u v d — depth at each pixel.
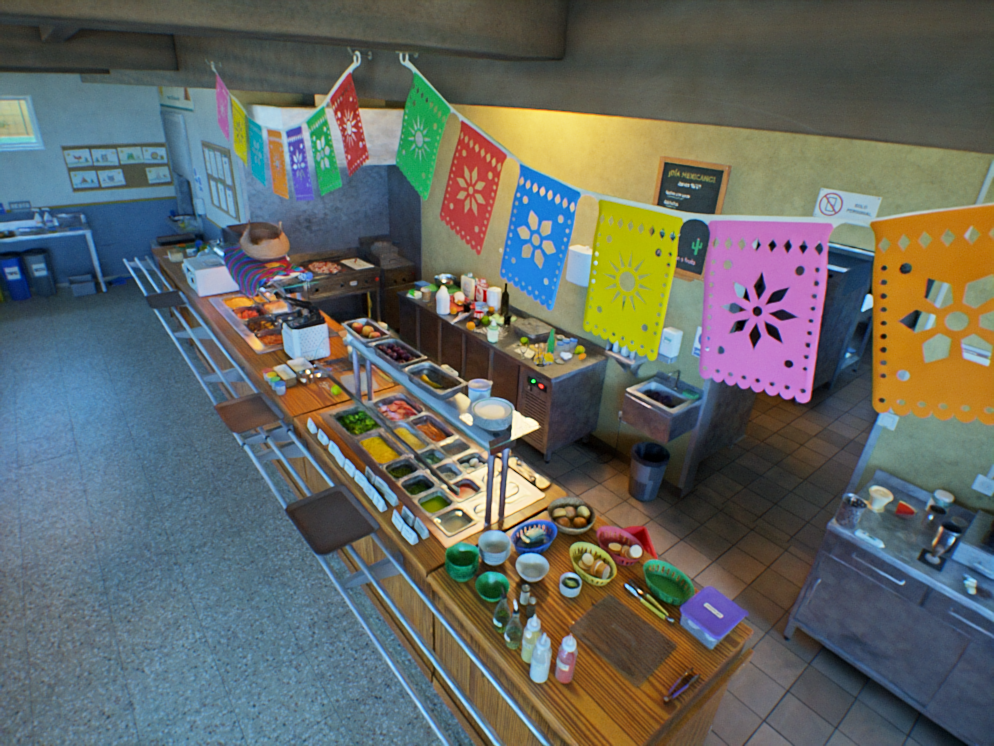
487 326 4.925
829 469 4.649
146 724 2.545
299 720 2.610
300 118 4.734
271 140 1.966
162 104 7.472
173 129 7.197
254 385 3.851
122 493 3.985
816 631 2.953
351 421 3.438
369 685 2.788
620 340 0.926
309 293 5.812
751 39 0.675
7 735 2.449
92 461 4.298
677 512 4.085
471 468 3.009
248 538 3.656
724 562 3.653
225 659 2.871
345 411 3.444
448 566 2.238
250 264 4.447
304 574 3.411
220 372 3.999
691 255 3.623
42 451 4.376
